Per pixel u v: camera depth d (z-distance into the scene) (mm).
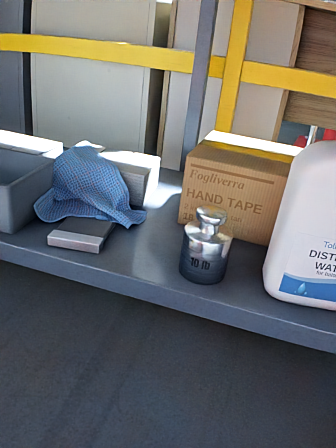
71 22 1264
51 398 679
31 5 1322
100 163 892
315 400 729
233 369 783
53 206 854
